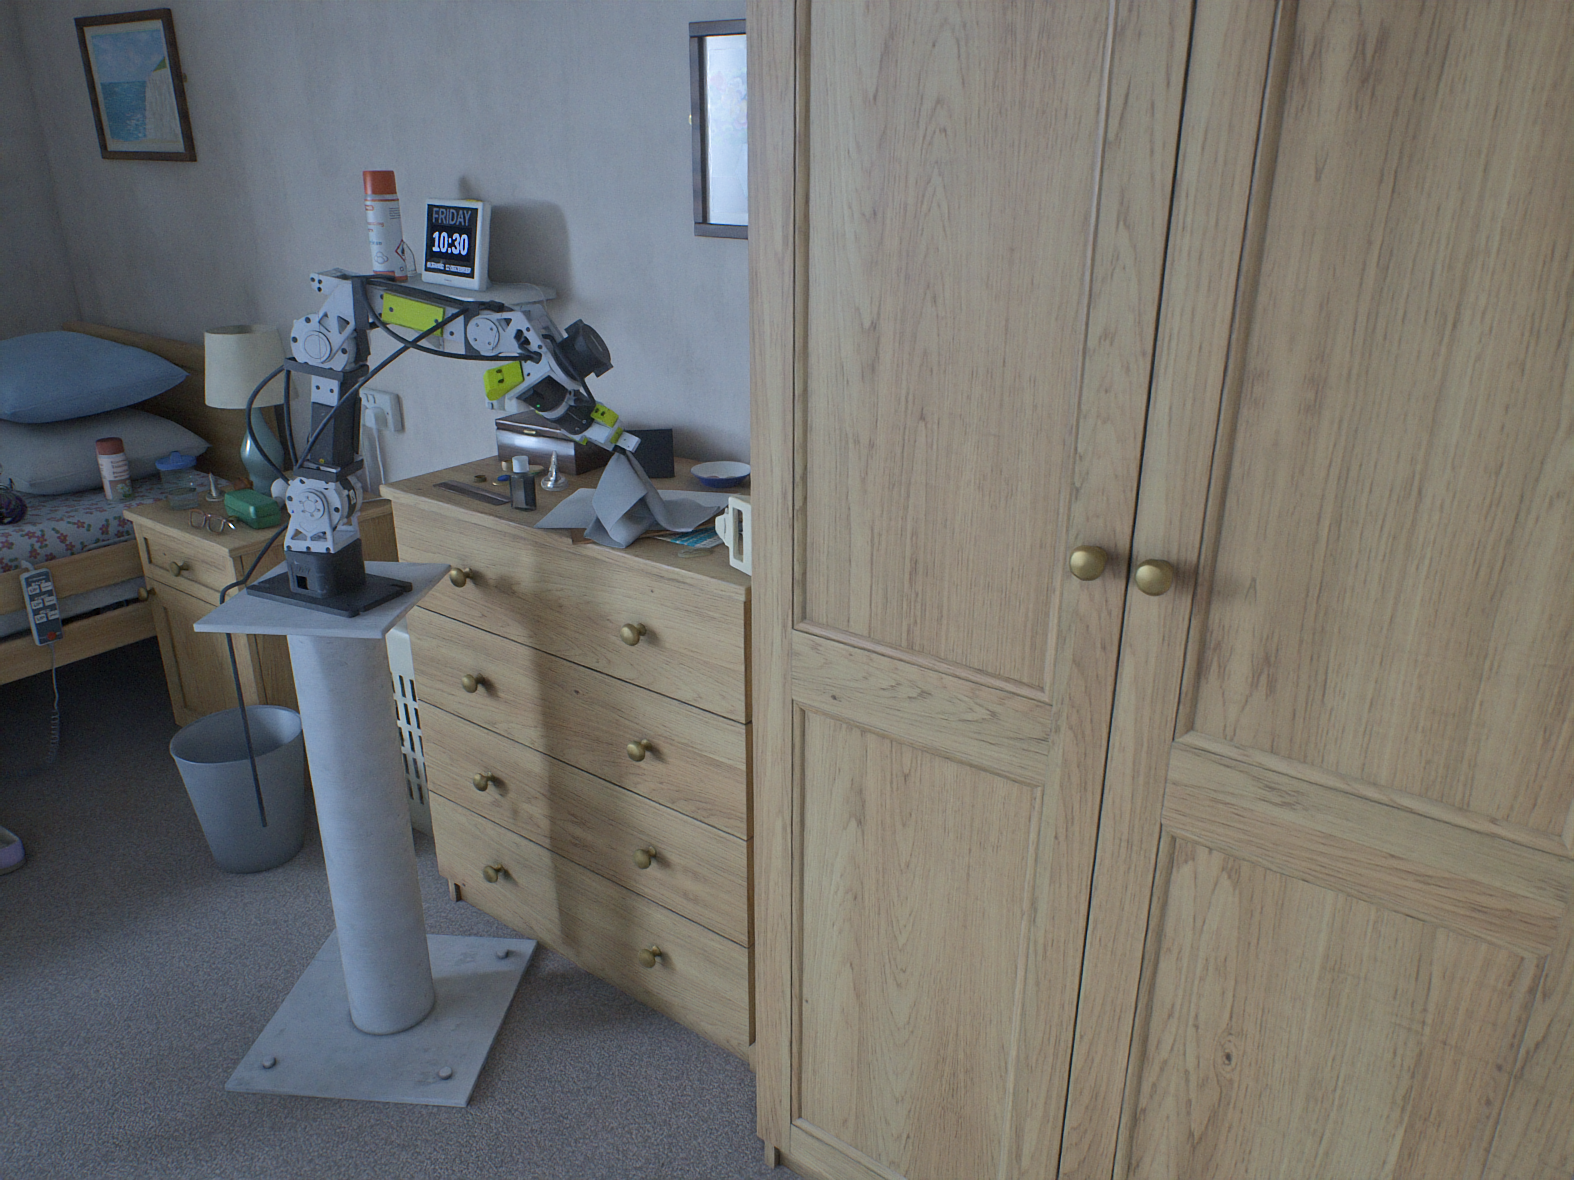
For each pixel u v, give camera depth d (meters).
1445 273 0.861
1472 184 0.835
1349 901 1.048
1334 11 0.855
